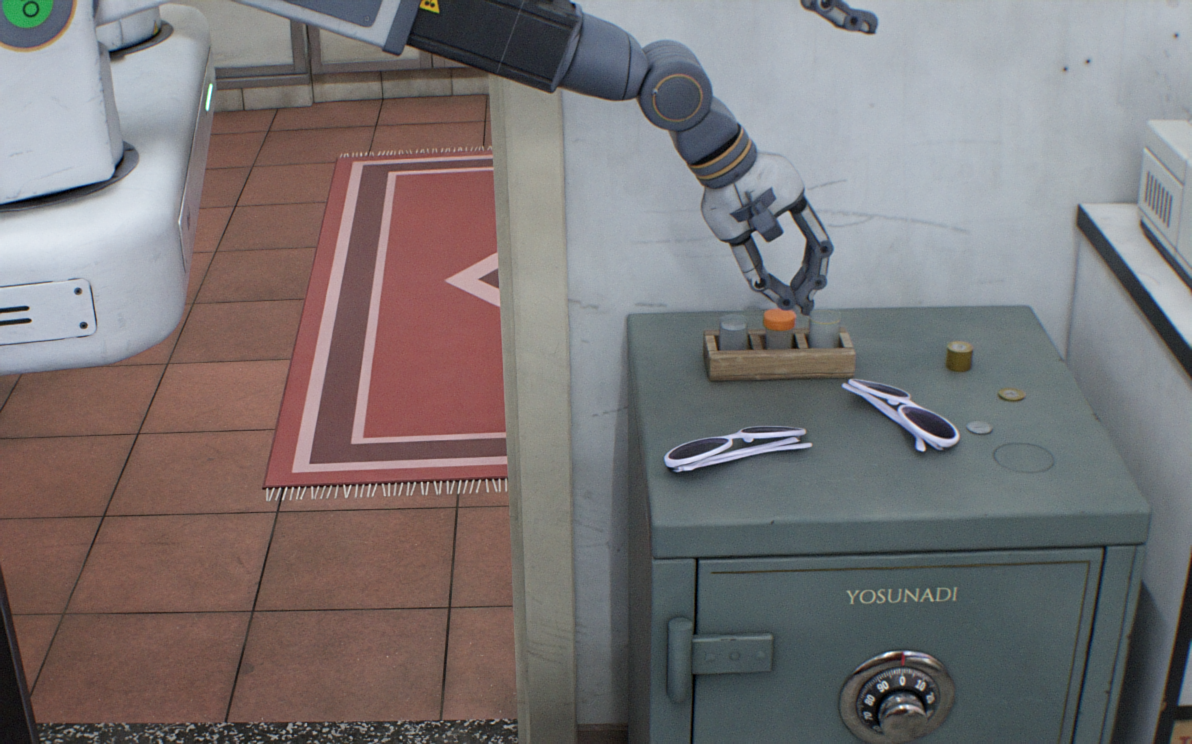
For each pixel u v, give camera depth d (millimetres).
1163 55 1725
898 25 1738
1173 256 1618
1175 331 1516
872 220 1850
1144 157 1684
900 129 1795
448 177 4290
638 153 1834
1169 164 1610
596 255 1896
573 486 2044
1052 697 1583
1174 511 1552
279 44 4864
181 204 1098
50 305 1005
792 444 1622
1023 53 1740
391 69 4869
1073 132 1778
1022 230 1840
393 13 1360
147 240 1018
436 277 3729
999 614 1541
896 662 1566
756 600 1551
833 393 1708
